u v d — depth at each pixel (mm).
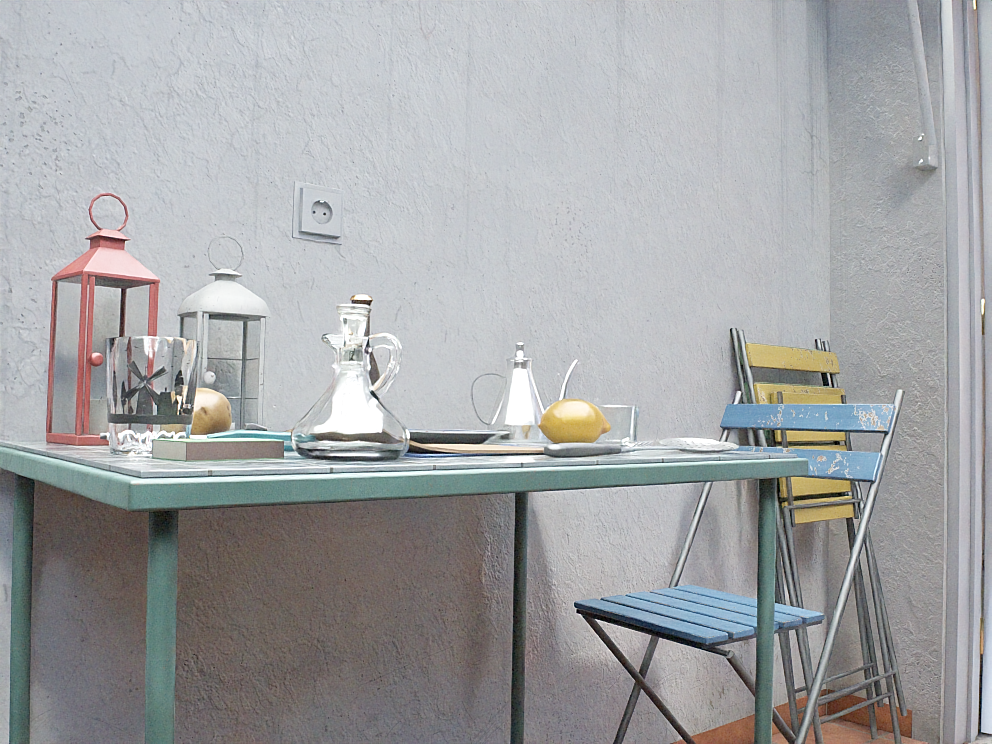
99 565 1212
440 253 1590
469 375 1625
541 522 1726
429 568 1559
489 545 1644
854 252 2357
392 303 1524
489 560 1644
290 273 1405
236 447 832
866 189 2337
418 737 1535
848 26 2392
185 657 1283
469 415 1622
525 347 1711
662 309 1966
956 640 2115
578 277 1805
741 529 2131
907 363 2232
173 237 1288
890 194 2285
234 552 1336
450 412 1596
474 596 1620
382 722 1490
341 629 1447
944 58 2198
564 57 1796
